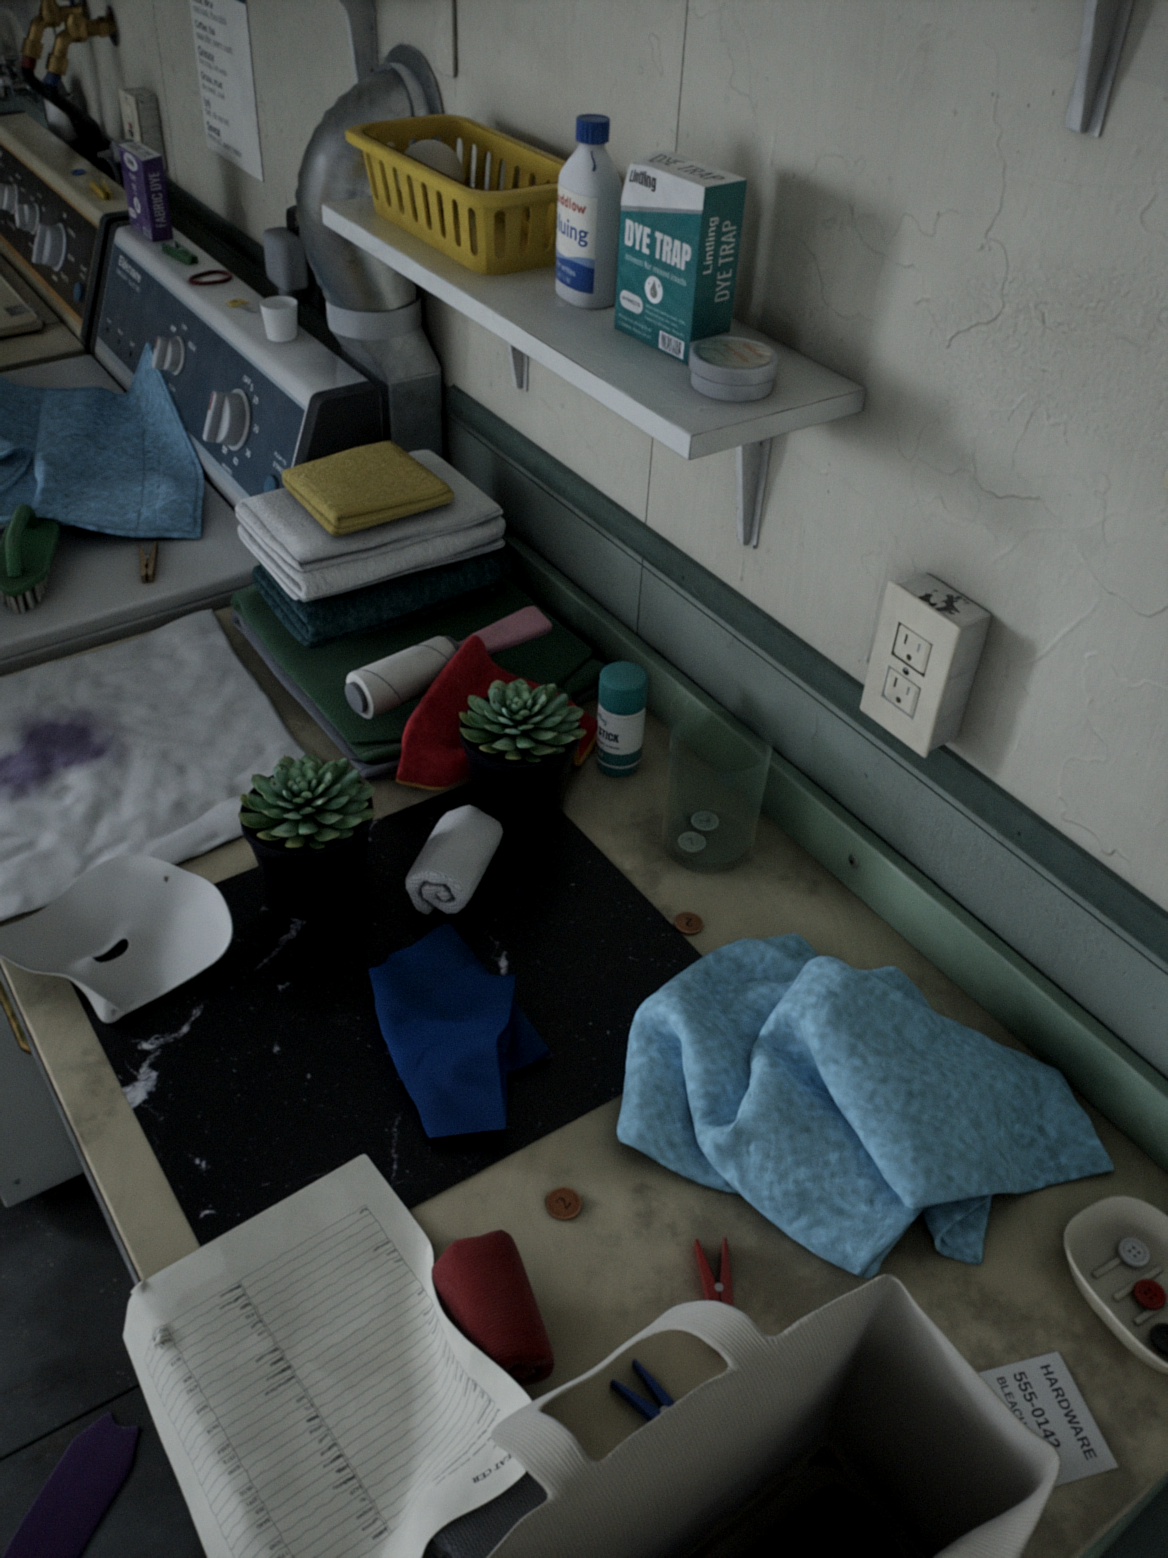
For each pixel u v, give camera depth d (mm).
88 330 1866
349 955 1027
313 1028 970
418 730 1153
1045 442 802
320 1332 792
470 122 1159
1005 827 939
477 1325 748
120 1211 848
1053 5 691
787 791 1134
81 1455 1559
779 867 1126
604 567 1295
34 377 1792
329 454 1400
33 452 1611
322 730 1243
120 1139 890
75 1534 1489
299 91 1496
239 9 1552
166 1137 892
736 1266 839
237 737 1224
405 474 1282
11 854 1094
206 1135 895
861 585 990
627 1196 875
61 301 1940
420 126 1164
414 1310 805
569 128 1093
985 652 906
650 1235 854
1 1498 1519
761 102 899
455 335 1386
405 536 1252
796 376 922
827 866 1122
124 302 1750
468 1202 866
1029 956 974
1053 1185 894
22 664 1331
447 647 1212
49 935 1014
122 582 1399
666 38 955
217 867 1096
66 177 1937
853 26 809
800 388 906
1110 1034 923
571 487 1281
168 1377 770
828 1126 874
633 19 978
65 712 1240
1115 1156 914
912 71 785
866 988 922
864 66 814
